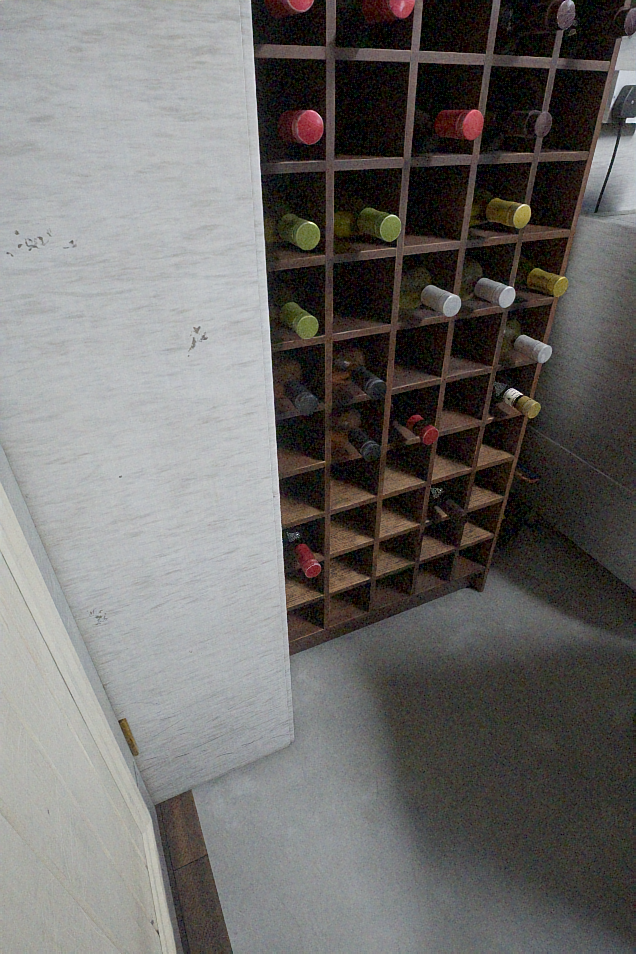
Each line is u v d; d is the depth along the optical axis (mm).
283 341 749
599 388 1180
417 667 1180
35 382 480
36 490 535
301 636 1140
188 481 607
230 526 670
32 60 364
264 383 581
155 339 505
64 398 498
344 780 981
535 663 1185
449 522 1204
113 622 673
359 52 591
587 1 733
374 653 1211
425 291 792
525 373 1026
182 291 492
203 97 418
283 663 878
